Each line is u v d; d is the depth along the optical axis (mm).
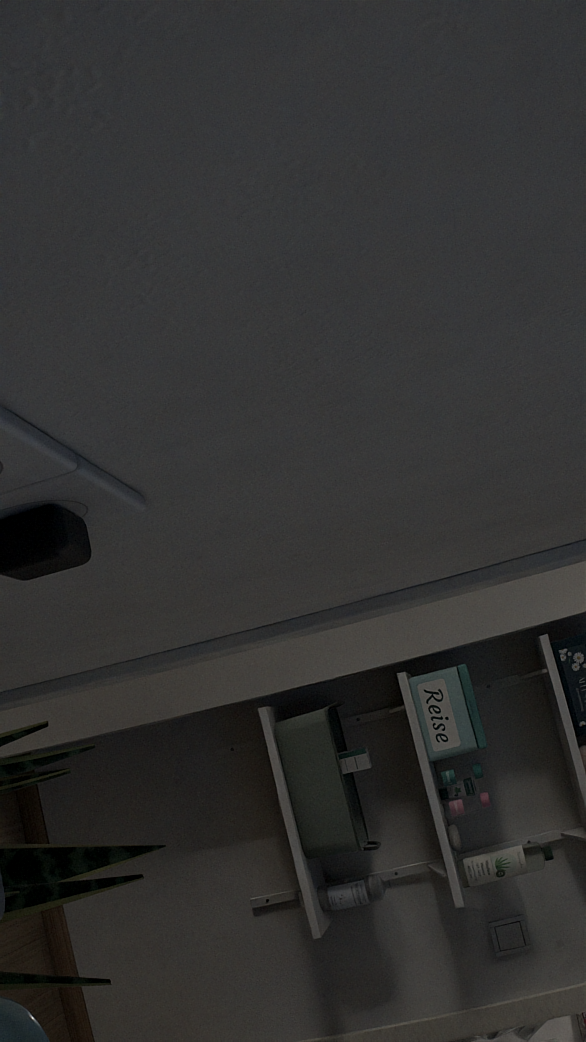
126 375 327
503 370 413
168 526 537
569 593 1947
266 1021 2056
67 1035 2114
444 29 191
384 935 2045
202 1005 2090
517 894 2006
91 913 2183
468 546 851
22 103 184
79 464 386
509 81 213
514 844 2018
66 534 411
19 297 259
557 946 1966
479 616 1975
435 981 2003
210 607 841
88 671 1070
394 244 280
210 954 2111
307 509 575
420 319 339
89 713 2102
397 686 2148
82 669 1053
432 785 1899
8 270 244
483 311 345
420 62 200
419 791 2093
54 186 214
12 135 193
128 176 218
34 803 2248
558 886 1992
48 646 847
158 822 2195
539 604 1955
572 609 1939
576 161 255
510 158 247
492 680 2098
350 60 195
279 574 763
